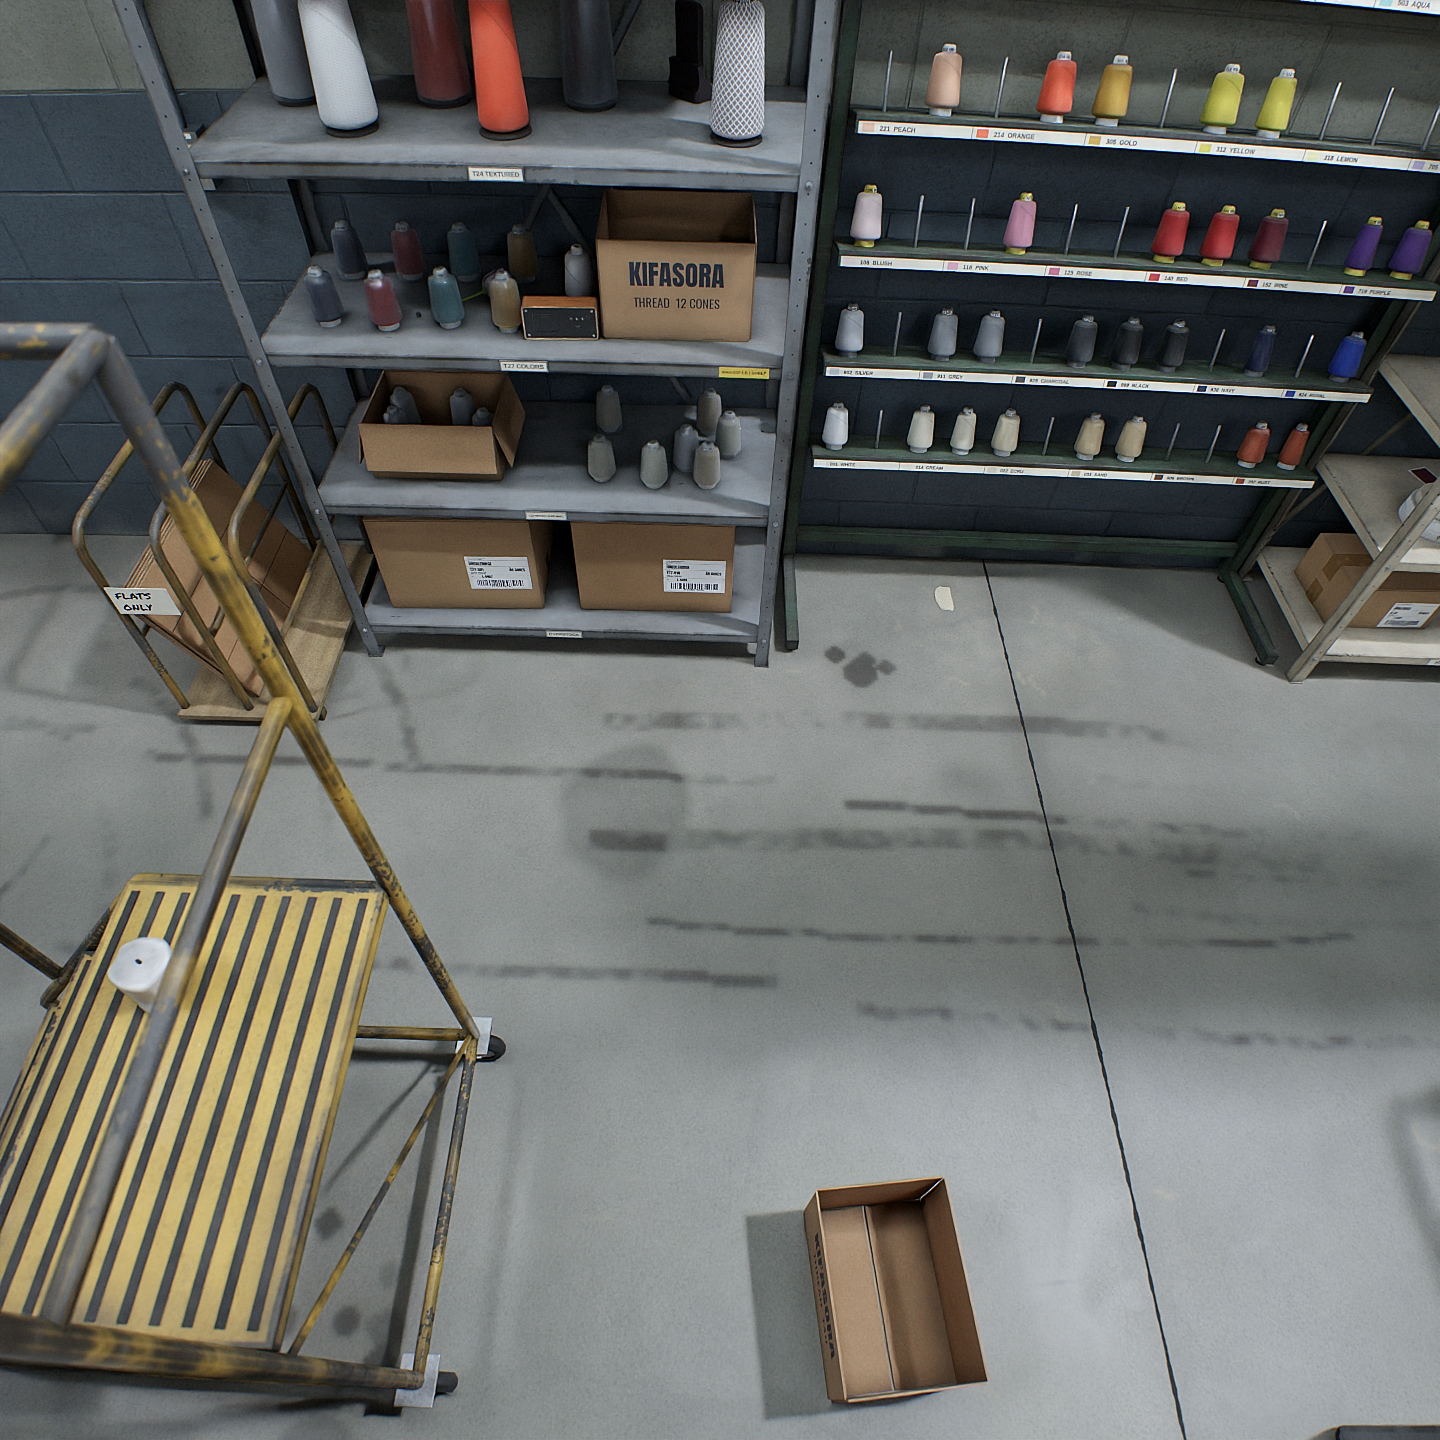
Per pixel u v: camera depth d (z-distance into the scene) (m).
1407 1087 1.849
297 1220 0.979
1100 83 1.689
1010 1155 1.753
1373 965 2.016
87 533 2.749
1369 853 2.197
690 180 1.517
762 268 2.044
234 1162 1.011
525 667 2.478
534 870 2.102
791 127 1.638
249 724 2.331
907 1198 1.682
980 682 2.496
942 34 1.720
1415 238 1.881
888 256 1.889
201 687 2.339
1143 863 2.162
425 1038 1.735
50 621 2.530
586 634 2.416
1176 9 1.675
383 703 2.387
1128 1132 1.784
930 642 2.582
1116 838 2.203
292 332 1.825
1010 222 1.889
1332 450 2.462
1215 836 2.215
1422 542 2.220
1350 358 2.096
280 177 1.513
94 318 2.194
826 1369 1.503
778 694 2.447
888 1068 1.851
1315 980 1.991
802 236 1.586
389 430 2.036
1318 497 2.590
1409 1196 1.718
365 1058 1.828
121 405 0.639
